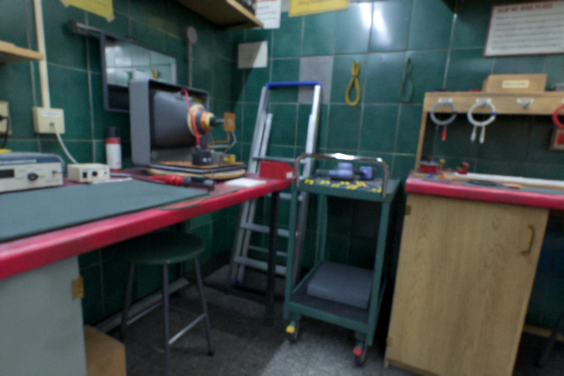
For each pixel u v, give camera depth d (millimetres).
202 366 1311
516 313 1107
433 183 1138
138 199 793
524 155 1482
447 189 1109
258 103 2022
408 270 1240
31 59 890
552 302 1526
